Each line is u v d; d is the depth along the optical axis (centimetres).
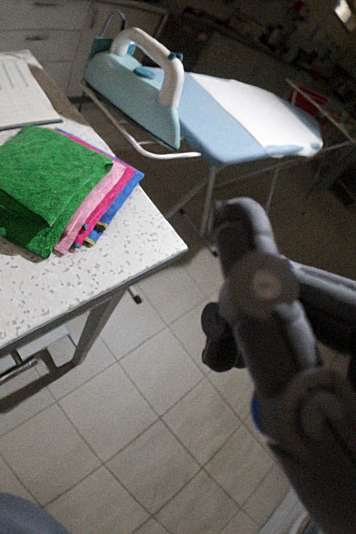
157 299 132.6
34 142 29.1
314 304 7.2
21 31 104.0
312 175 320.8
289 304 6.4
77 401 93.4
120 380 105.1
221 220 7.6
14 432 76.8
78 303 26.1
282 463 5.6
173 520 81.2
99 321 56.3
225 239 7.4
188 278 147.5
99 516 72.4
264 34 254.9
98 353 106.9
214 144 50.9
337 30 355.6
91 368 102.5
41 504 66.4
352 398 5.4
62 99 41.7
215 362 10.7
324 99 165.5
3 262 24.3
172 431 102.5
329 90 499.3
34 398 86.7
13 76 38.6
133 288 127.8
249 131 63.0
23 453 74.3
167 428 102.4
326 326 6.7
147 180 173.6
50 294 25.1
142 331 120.7
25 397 85.3
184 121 51.0
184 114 52.8
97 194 30.6
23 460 72.9
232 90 78.2
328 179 153.3
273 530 82.7
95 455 85.3
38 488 69.5
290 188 265.4
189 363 122.4
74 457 81.7
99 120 186.8
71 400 92.6
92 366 103.1
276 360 6.0
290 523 81.3
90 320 60.2
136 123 45.4
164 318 129.0
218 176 213.4
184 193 183.0
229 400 120.8
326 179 143.8
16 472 69.2
